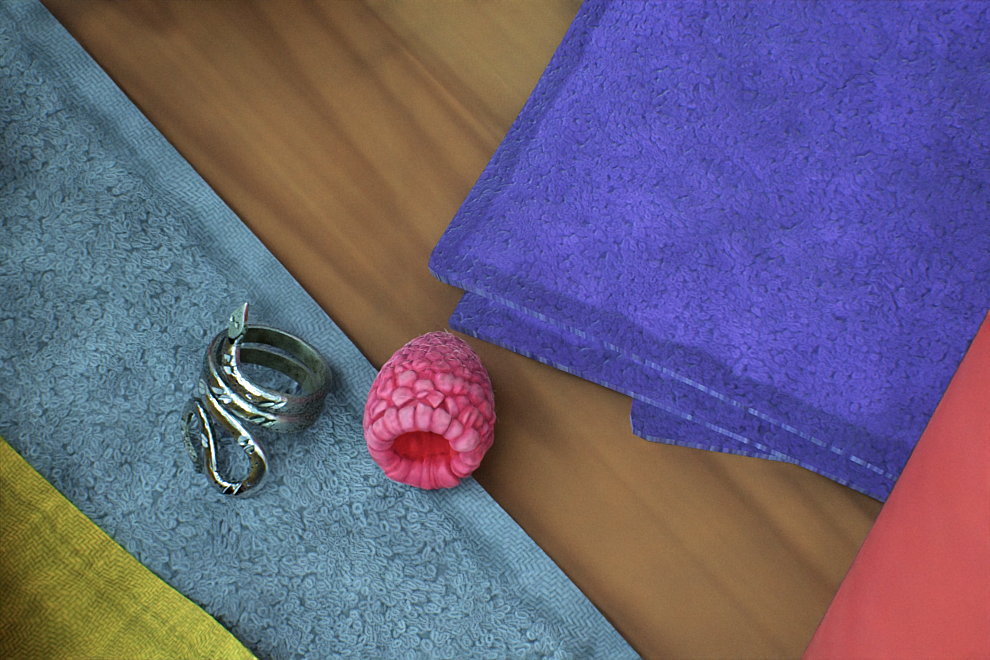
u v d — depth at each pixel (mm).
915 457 261
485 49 427
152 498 381
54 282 399
